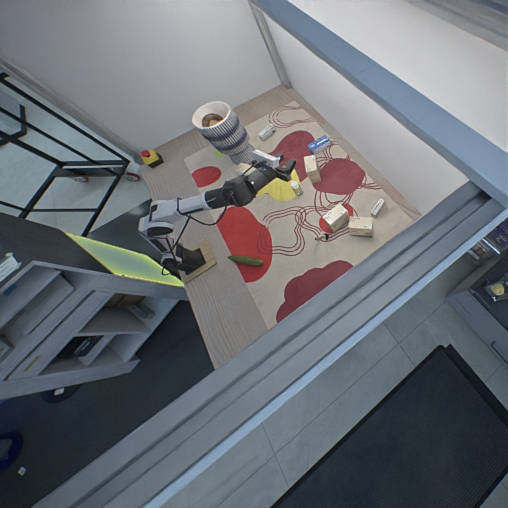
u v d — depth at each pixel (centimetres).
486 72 43.4
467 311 140.7
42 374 120.3
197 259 98.2
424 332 162.8
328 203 109.9
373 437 139.9
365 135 103.2
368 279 18.4
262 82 145.2
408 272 18.0
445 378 149.8
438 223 19.7
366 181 113.8
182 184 122.0
